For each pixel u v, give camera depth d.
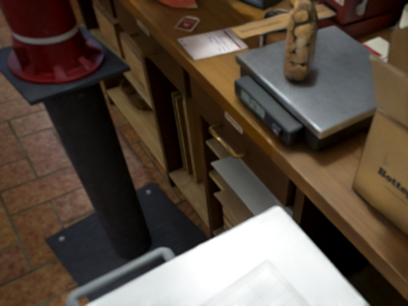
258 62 0.859
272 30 0.952
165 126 1.584
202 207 1.674
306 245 0.711
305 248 0.707
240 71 0.894
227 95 0.894
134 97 2.053
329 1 1.049
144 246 1.569
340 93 0.824
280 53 0.893
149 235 1.593
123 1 1.150
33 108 2.066
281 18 0.993
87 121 1.053
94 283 0.638
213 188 1.419
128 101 2.040
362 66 0.900
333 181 0.766
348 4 1.014
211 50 0.998
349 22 1.063
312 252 0.704
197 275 0.649
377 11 1.109
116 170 1.229
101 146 1.132
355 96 0.824
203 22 1.082
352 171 0.790
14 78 0.913
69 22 0.888
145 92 1.592
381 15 1.131
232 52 1.006
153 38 1.116
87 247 1.587
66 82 0.921
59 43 0.890
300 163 0.786
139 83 1.618
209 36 1.038
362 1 1.039
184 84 1.085
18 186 1.751
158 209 1.744
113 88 2.091
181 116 1.525
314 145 0.787
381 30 1.176
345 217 0.714
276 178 0.883
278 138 0.825
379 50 1.095
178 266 0.655
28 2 0.798
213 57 0.982
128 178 1.309
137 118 1.968
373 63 0.510
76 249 1.575
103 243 1.606
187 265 0.658
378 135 0.637
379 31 1.170
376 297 1.507
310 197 0.777
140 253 1.575
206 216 1.647
